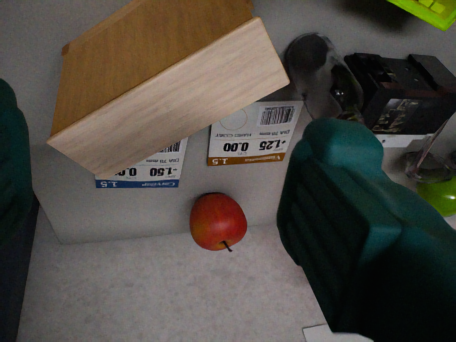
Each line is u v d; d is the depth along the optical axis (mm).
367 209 55
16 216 73
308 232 70
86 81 198
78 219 402
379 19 273
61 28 231
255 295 436
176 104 181
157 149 204
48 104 274
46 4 218
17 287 378
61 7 221
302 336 412
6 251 393
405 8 229
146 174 353
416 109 281
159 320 401
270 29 261
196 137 335
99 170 208
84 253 439
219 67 168
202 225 372
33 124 286
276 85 184
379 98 263
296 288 449
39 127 290
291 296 442
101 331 385
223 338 398
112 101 173
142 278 429
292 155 81
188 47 166
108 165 206
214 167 376
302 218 74
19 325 378
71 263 429
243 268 457
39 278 412
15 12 218
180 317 406
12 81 253
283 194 84
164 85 170
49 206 373
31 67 248
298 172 79
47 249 436
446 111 291
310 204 71
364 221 52
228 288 437
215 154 354
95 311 398
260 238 489
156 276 433
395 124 291
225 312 417
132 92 170
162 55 174
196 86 174
